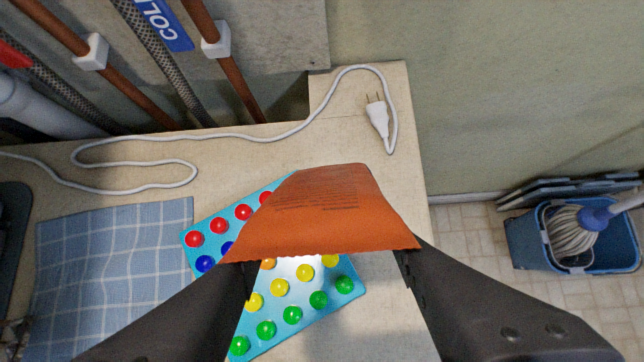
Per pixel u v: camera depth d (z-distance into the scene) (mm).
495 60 424
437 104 527
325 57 375
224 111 508
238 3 295
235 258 123
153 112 415
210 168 382
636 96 542
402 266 142
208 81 430
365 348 315
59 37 283
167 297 341
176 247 355
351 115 390
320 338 320
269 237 136
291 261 328
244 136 385
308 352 318
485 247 1209
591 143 747
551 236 1032
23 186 389
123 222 369
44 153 405
